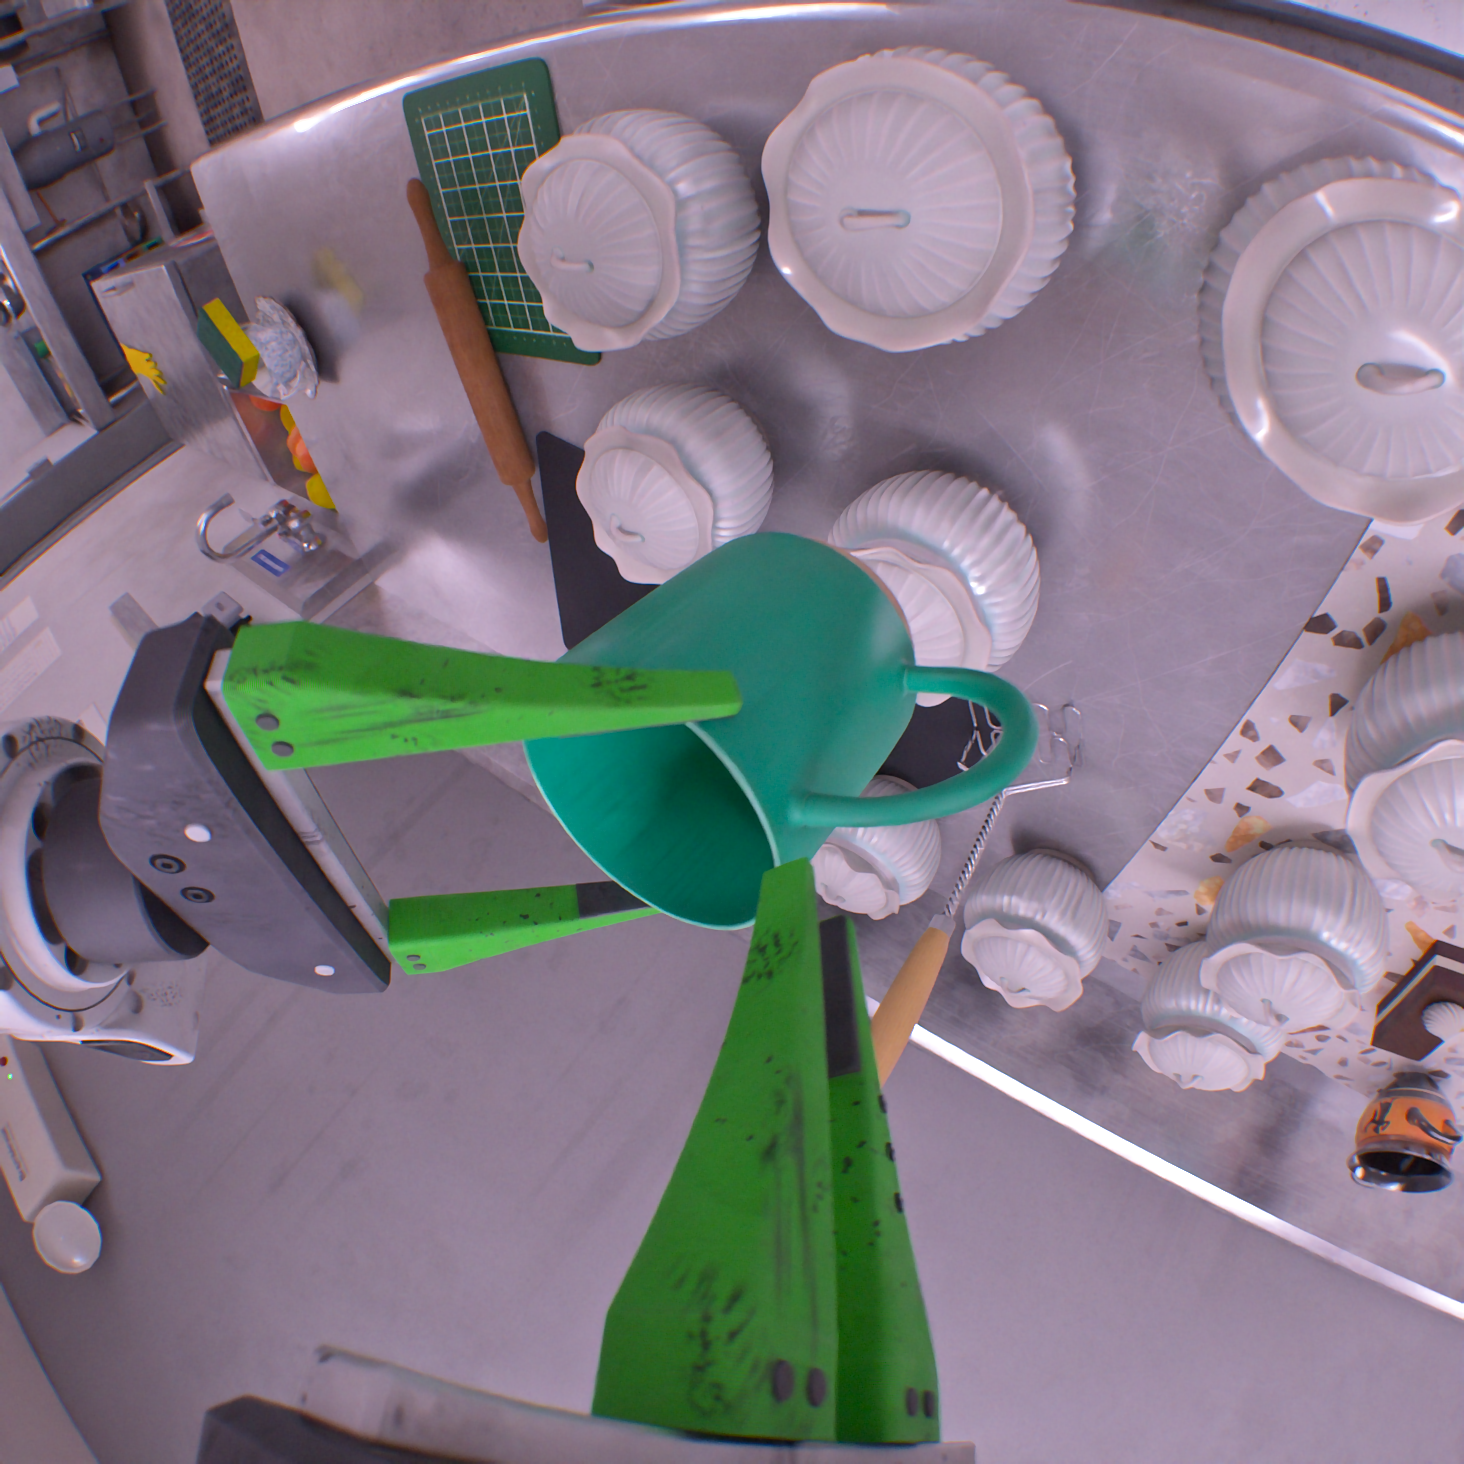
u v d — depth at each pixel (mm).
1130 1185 600
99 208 1652
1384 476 175
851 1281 88
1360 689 322
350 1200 631
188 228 2300
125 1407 448
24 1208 519
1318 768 374
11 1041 653
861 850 619
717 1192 75
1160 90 192
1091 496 364
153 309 1157
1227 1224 557
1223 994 413
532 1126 684
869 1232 93
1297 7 153
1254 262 164
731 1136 84
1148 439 318
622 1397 54
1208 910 527
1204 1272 533
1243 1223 554
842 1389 76
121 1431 428
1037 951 542
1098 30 186
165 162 1993
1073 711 486
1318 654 329
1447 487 163
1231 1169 569
